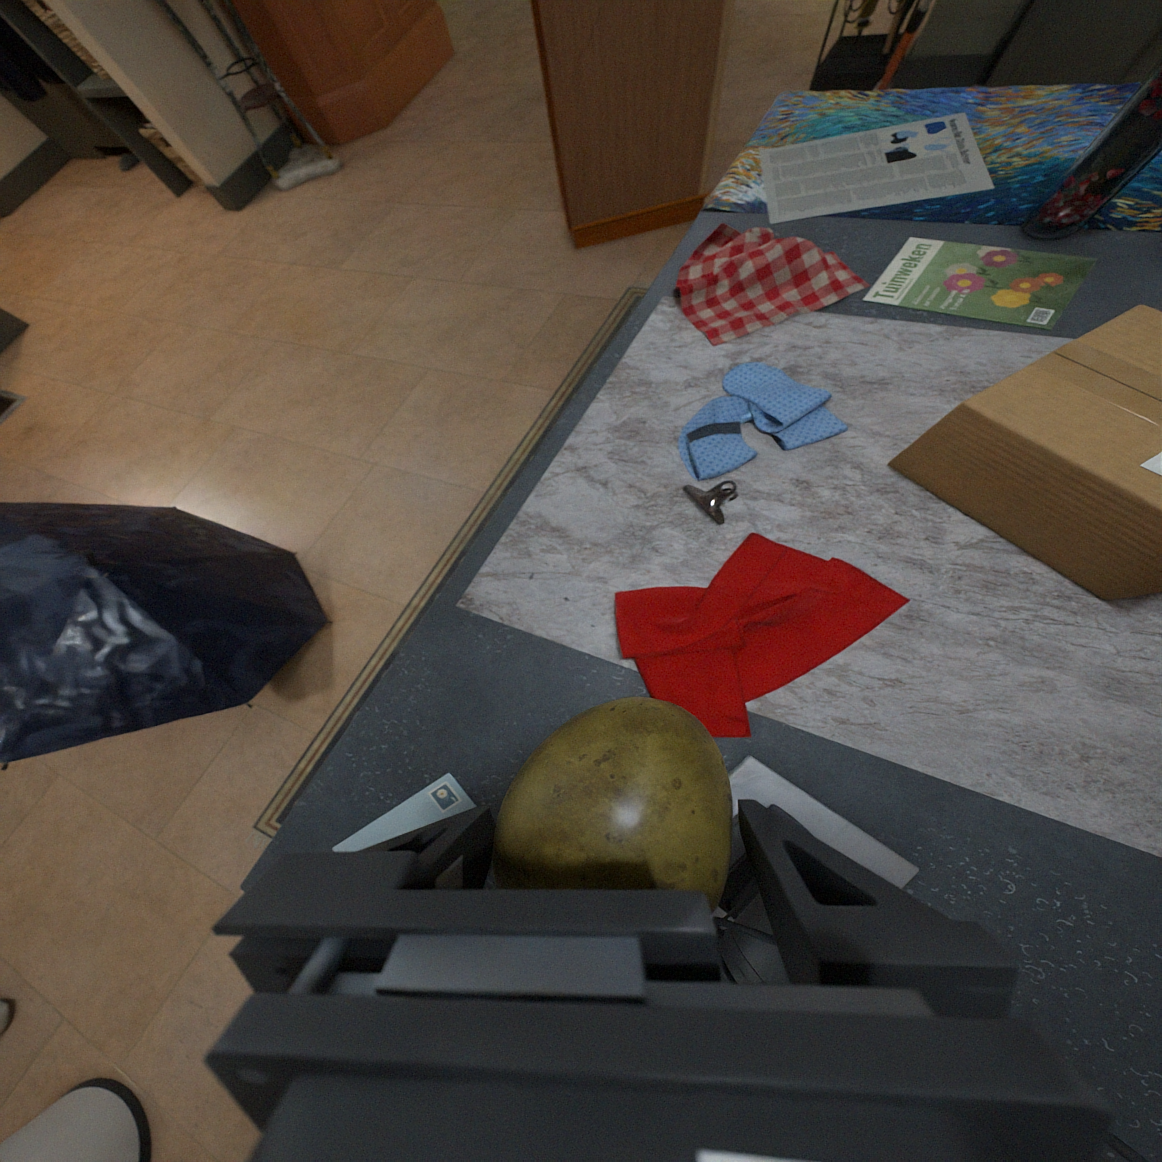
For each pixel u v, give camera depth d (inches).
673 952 2.48
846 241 21.78
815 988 2.25
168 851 49.47
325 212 85.24
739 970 8.20
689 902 2.57
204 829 49.52
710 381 20.56
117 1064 43.38
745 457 18.47
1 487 76.25
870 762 14.59
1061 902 12.65
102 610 37.42
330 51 79.97
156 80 73.87
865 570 16.56
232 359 75.87
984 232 20.46
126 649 37.89
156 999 44.66
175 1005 44.14
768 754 15.22
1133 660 14.15
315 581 57.66
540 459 20.95
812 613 16.30
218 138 83.64
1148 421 12.37
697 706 16.03
